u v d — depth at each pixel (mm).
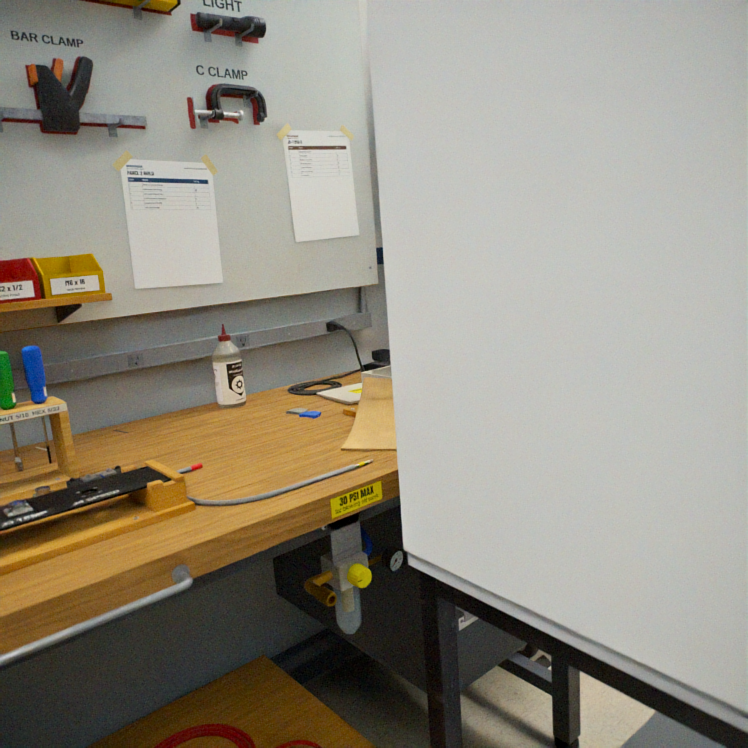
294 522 940
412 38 720
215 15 1485
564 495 673
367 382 1316
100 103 1378
